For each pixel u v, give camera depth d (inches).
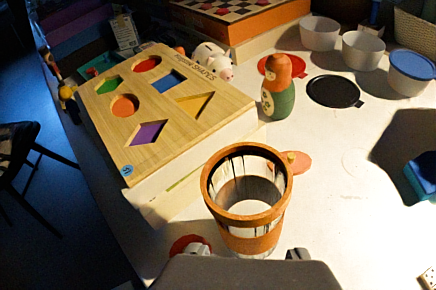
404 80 17.96
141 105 15.72
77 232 46.77
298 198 14.68
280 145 17.42
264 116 19.42
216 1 25.53
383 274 10.91
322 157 16.29
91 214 49.28
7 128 41.87
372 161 15.46
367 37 22.26
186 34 28.61
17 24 126.88
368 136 16.82
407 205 13.03
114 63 28.48
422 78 16.64
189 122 14.07
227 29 21.80
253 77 22.82
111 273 40.72
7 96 93.44
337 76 21.32
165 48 20.36
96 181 17.51
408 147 15.64
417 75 16.85
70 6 24.94
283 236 13.34
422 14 23.49
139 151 13.19
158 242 14.04
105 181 17.41
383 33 26.34
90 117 15.82
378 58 20.30
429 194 12.26
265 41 24.80
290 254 4.70
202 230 14.23
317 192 14.73
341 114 18.52
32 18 41.98
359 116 18.15
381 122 17.46
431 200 12.84
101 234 46.06
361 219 13.13
